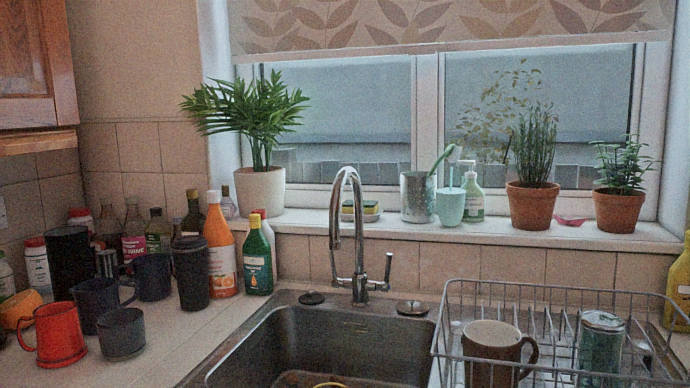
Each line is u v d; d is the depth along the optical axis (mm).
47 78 996
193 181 1365
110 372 896
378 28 1243
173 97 1340
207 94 1277
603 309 1100
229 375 949
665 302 998
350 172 1007
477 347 726
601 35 1097
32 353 972
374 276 1259
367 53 1260
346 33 1269
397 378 1112
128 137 1401
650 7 1062
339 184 953
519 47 1152
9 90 919
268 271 1226
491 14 1159
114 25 1351
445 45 1200
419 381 1096
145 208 1432
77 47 1402
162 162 1383
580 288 944
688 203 1018
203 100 1276
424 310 1103
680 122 1078
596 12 1094
